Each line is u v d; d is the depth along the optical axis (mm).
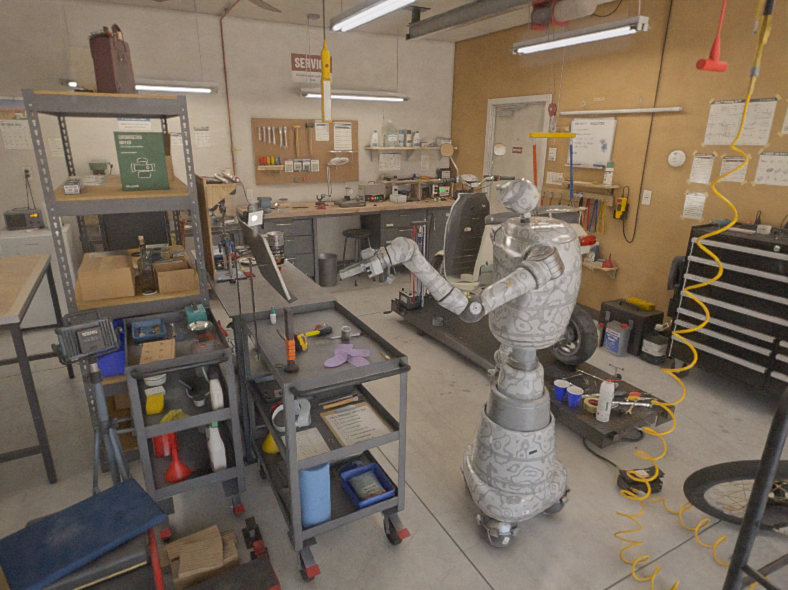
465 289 3931
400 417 1916
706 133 3563
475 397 3277
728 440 2847
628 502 2356
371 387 3390
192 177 2319
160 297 2408
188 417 1995
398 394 3303
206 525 2188
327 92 2112
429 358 3837
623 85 4089
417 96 5948
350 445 1844
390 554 2049
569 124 4634
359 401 2220
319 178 5636
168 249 3371
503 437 2000
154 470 2206
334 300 2457
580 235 3117
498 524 2027
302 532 1853
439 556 2042
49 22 4160
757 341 3018
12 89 4170
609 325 3939
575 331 3258
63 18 4196
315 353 1955
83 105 2047
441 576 1950
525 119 5195
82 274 2299
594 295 4652
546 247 1635
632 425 2678
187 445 2384
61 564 1433
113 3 4326
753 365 3030
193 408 2148
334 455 1821
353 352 1951
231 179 2823
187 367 1844
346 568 1981
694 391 3390
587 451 2732
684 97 3666
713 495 2409
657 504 2346
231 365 2014
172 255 3133
